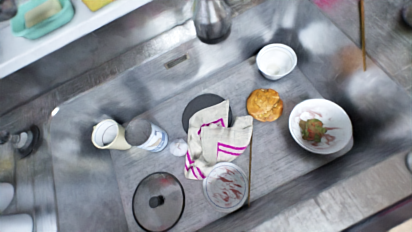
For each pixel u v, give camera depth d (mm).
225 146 488
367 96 374
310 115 487
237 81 572
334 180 294
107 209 448
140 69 432
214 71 568
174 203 479
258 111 503
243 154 495
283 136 493
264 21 477
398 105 324
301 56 513
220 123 531
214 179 479
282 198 349
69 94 424
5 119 432
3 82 372
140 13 374
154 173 517
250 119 513
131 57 429
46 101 429
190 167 490
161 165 525
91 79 427
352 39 349
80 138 478
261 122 516
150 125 450
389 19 348
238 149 485
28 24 327
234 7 425
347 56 375
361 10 360
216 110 555
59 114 427
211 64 533
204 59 501
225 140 495
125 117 568
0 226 289
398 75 311
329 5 382
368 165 281
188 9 414
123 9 346
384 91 336
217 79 583
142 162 537
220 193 468
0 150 404
